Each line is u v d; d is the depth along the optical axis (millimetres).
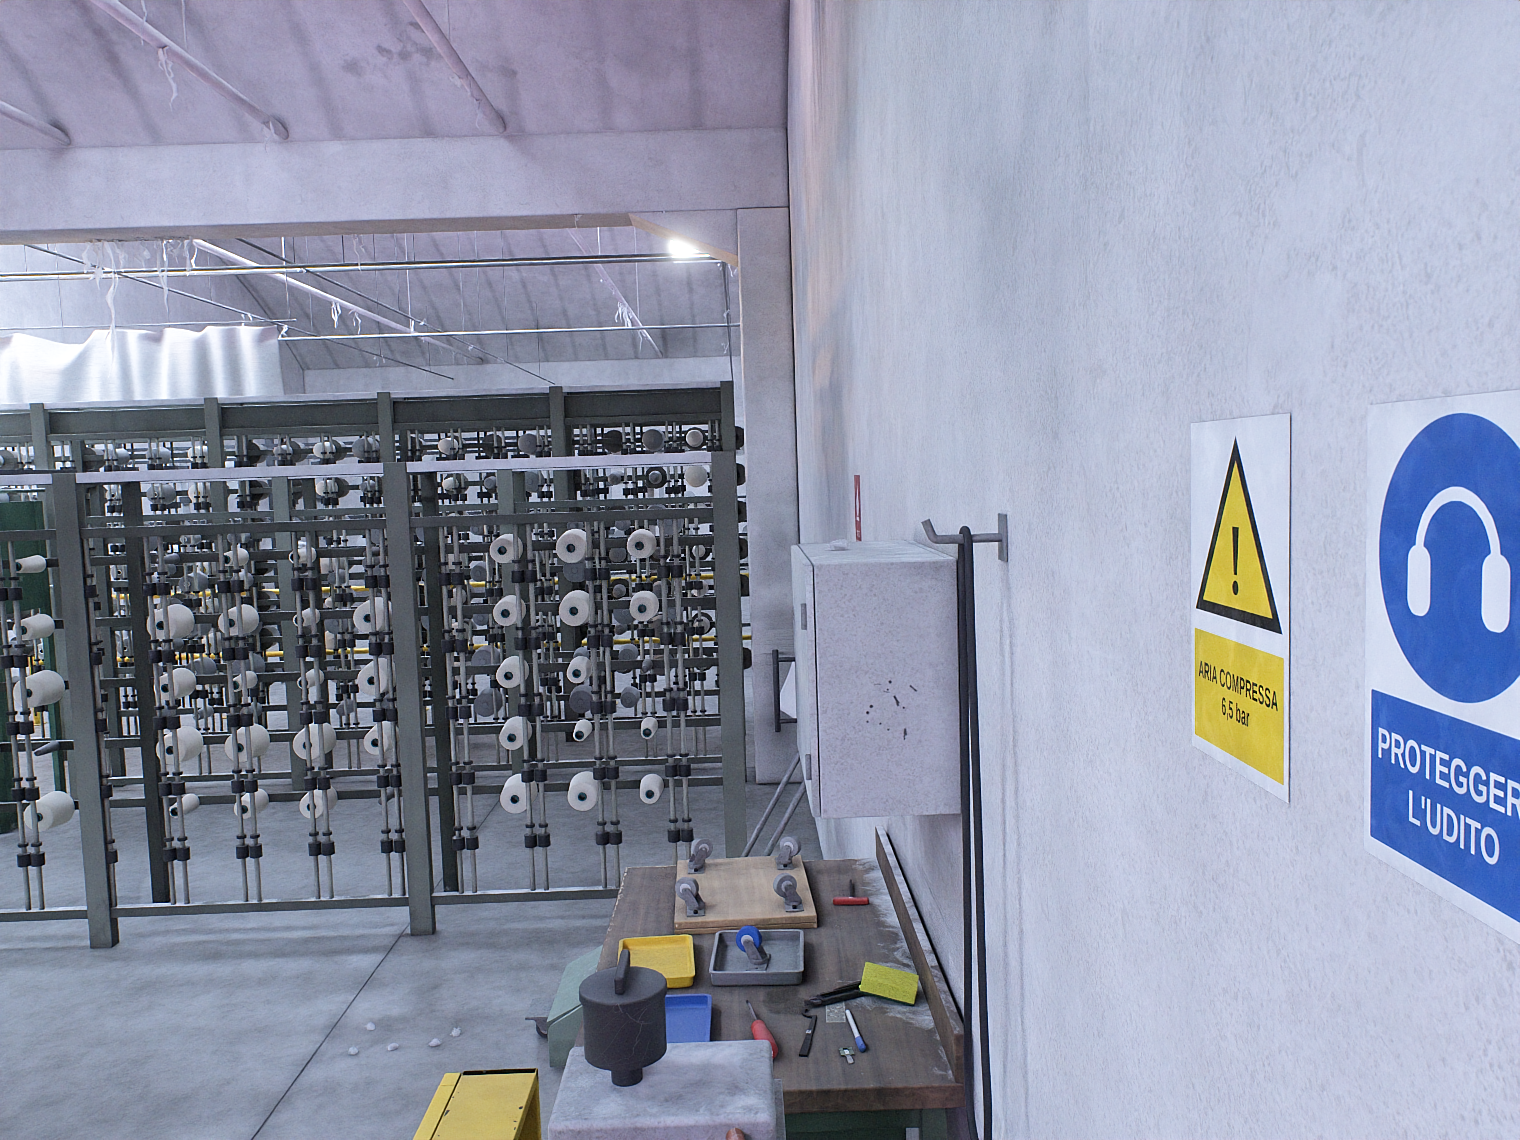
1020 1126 1562
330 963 4664
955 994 2037
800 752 2231
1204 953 899
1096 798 1165
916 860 2464
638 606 5152
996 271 1527
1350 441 659
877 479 2927
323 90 6490
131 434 8170
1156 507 969
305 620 5149
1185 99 879
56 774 7137
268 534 7439
